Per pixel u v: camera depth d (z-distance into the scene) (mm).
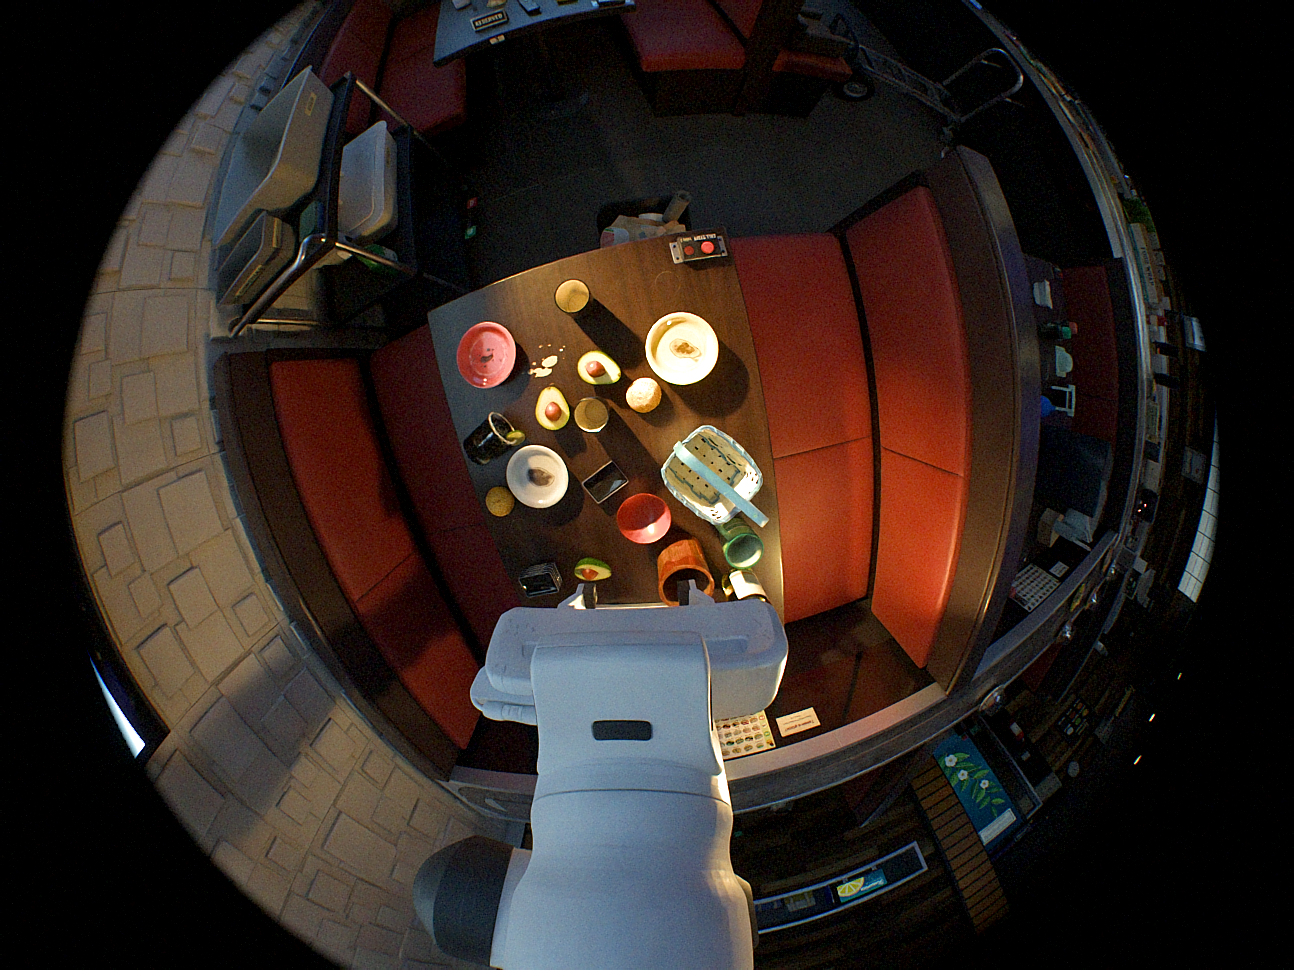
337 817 353
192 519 315
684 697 99
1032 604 711
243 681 334
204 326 336
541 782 99
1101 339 499
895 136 972
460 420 747
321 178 379
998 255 324
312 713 503
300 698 489
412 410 1014
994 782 1124
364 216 626
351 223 627
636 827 72
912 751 828
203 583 312
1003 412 451
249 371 460
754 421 746
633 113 1057
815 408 1011
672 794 85
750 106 974
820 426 1026
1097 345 541
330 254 657
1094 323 516
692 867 59
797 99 874
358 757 576
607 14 398
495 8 318
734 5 381
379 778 590
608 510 806
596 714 99
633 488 790
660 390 714
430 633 981
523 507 806
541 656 104
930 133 905
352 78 254
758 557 723
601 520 813
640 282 665
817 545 1145
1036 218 650
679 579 811
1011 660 660
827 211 1187
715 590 868
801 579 1185
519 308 678
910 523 838
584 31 818
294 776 319
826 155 1083
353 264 784
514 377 721
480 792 787
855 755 714
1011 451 447
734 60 647
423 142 741
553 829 74
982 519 560
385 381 985
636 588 866
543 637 114
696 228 1246
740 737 848
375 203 623
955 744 1884
